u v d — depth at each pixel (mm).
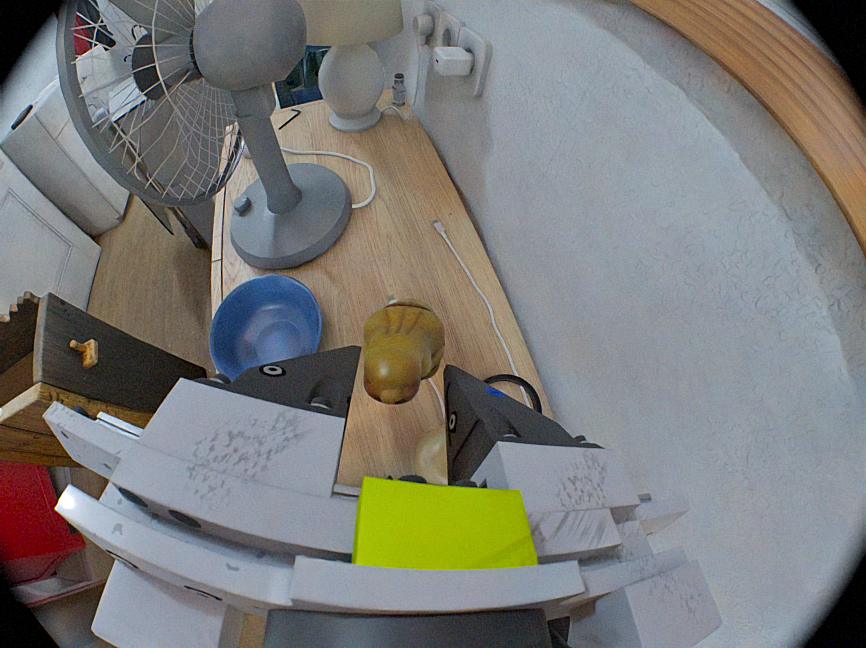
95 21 739
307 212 422
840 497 60
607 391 286
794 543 85
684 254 167
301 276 422
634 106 159
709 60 91
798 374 98
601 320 274
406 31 486
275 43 180
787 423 105
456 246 460
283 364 91
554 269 327
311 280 421
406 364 76
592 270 268
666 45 111
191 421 53
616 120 180
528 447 76
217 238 434
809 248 81
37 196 720
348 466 345
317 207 428
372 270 434
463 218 481
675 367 196
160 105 151
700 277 159
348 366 105
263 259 403
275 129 532
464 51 305
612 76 163
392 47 602
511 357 409
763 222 105
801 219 81
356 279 427
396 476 346
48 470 831
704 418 173
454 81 393
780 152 79
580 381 330
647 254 200
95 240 1322
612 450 82
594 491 67
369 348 95
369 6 294
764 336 119
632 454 260
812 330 87
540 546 51
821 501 73
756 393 128
